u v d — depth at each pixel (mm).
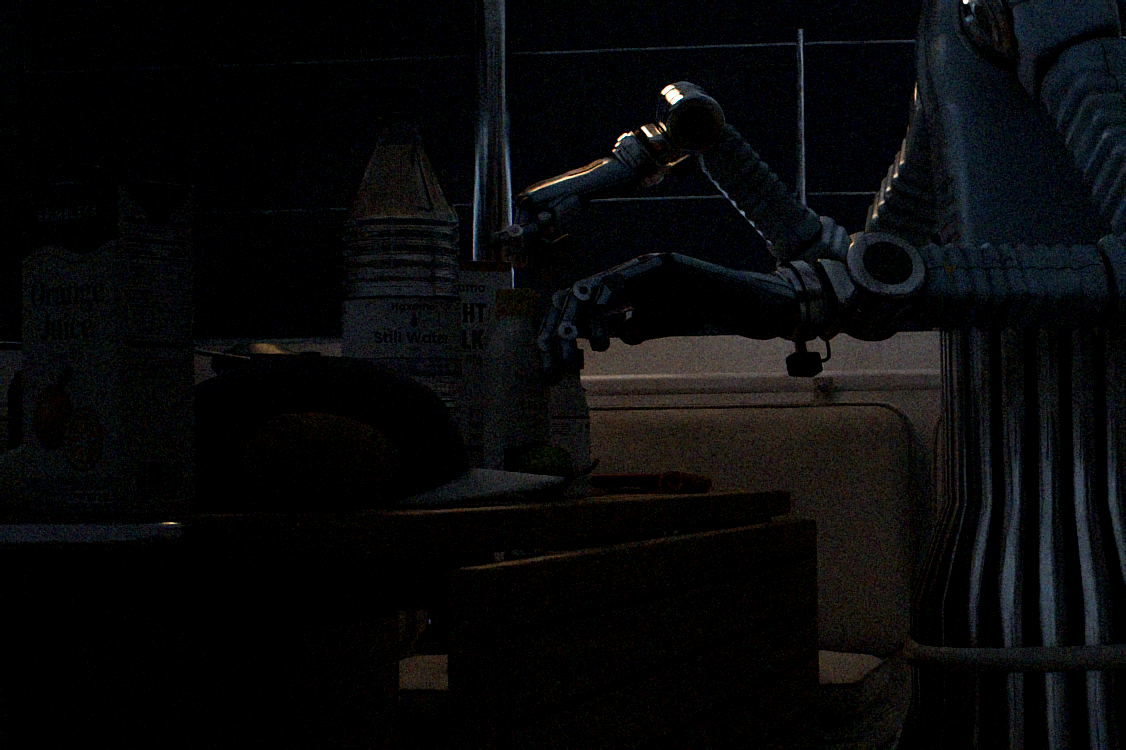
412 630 3437
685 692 1851
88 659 1814
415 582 1382
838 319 1958
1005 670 2298
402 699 2882
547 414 1923
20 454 1462
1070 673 2331
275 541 1303
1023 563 2323
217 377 1543
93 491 1374
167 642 1811
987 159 2335
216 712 1808
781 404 3417
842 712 2880
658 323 1932
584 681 1528
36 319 1401
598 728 1563
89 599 1392
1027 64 2219
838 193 4449
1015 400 2346
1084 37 2204
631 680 1664
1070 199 2342
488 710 1316
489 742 1316
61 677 1815
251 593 1387
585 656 1533
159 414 1388
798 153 4448
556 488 1827
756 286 1912
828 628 3378
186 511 1405
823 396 3447
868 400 3449
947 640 2342
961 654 2308
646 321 1932
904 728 2433
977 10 2256
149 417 1382
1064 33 2196
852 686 2896
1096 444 2378
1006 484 2344
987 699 2331
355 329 1814
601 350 1846
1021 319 2041
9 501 1448
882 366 3602
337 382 1531
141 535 1255
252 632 1808
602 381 3469
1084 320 2057
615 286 1853
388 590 1383
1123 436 2361
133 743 1810
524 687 1384
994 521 2363
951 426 2396
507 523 1467
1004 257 2026
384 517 1302
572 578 1502
